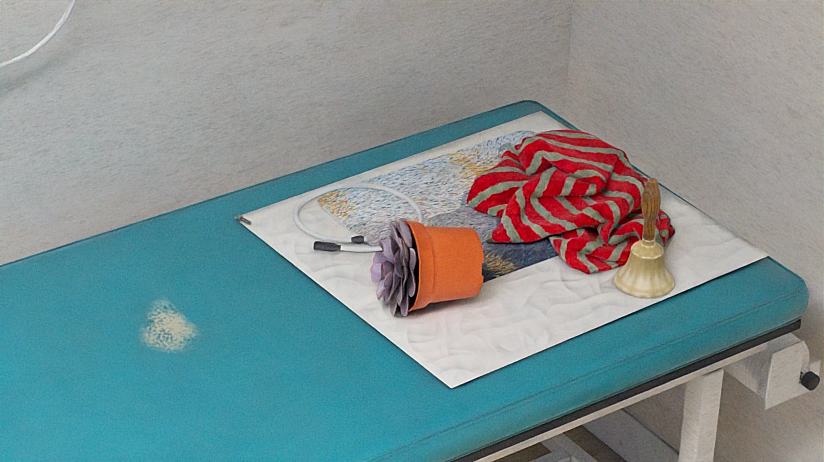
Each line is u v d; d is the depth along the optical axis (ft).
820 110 10.777
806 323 11.290
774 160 11.149
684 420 10.766
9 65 10.116
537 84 12.259
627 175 10.874
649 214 10.201
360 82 11.529
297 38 11.169
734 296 10.378
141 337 9.957
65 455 9.243
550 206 10.738
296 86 11.299
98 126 10.712
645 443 12.683
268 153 11.385
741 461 12.037
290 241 10.633
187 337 9.975
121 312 10.113
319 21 11.202
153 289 10.278
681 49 11.503
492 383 9.752
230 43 10.946
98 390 9.618
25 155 10.546
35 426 9.402
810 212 11.036
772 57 10.953
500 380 9.772
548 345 9.980
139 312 10.121
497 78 12.068
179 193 11.170
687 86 11.545
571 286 10.380
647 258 10.280
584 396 9.880
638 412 12.691
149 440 9.338
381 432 9.441
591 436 13.075
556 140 10.932
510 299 10.276
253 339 9.977
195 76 10.912
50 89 10.465
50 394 9.587
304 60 11.256
